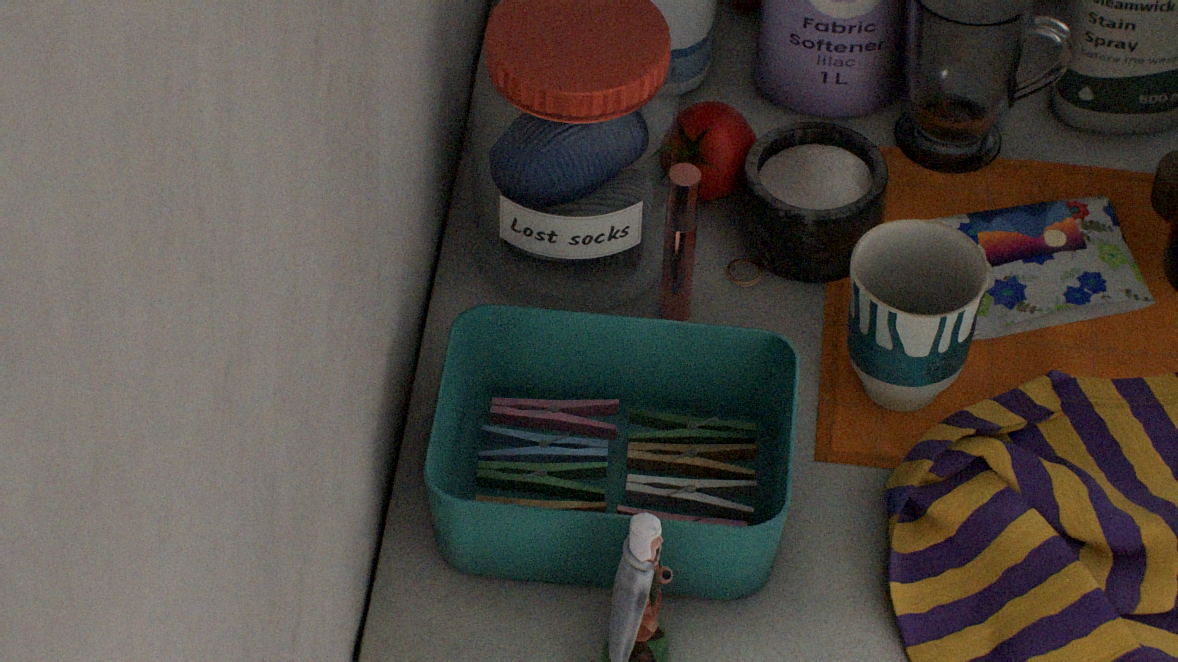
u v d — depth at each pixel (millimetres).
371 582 1523
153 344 882
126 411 851
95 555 824
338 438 1337
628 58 1543
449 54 1662
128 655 885
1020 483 1518
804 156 1657
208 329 974
